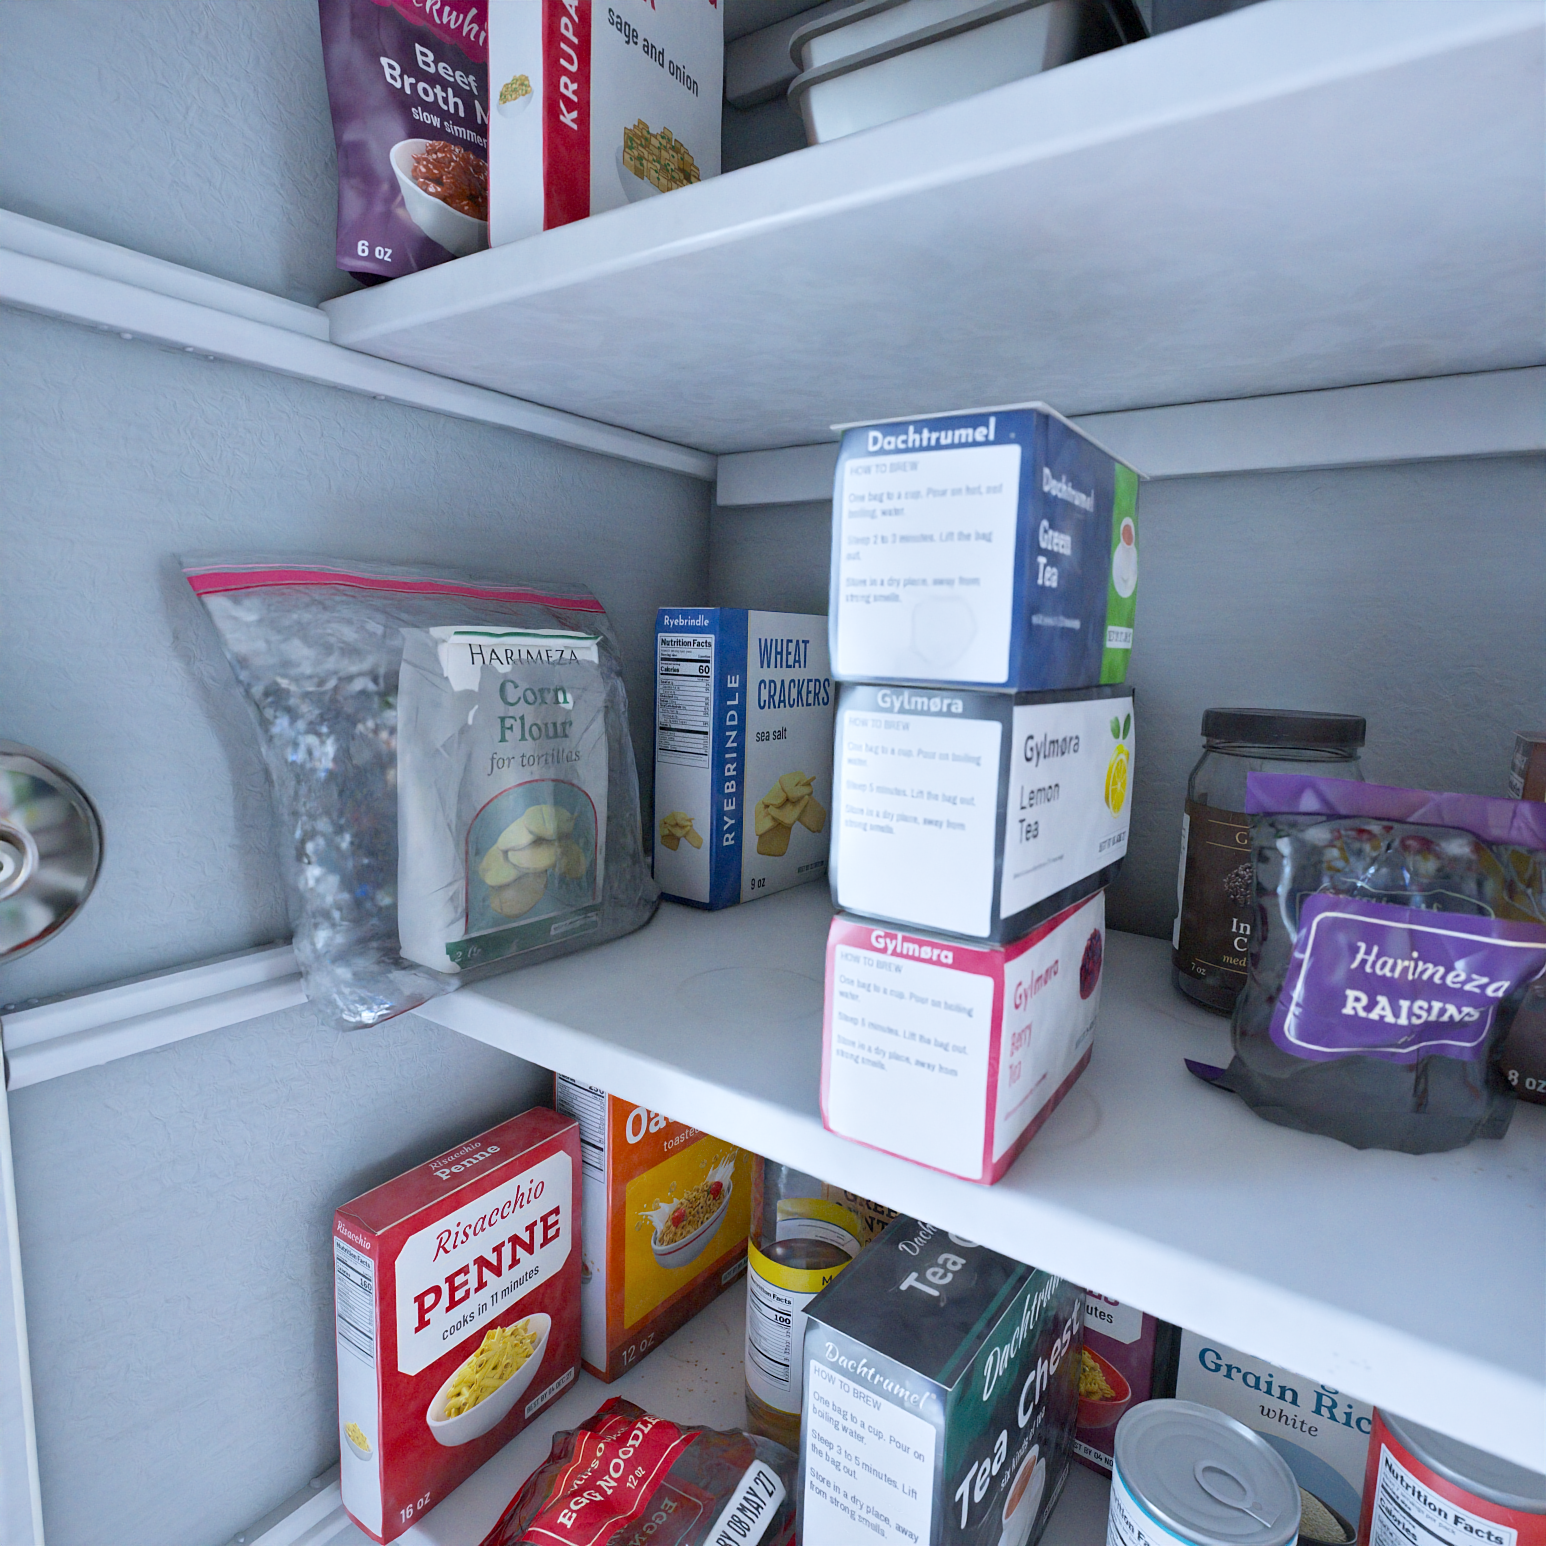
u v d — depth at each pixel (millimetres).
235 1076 502
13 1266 375
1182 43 256
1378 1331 257
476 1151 591
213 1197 499
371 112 448
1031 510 274
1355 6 234
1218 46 251
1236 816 457
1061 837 338
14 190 391
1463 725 505
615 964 521
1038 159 283
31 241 387
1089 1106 375
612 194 453
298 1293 544
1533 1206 316
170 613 455
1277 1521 396
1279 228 323
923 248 349
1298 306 394
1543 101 246
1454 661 505
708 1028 439
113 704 439
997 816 300
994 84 361
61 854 382
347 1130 560
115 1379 468
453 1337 554
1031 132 280
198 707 469
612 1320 645
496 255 415
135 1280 471
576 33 425
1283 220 317
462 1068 625
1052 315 414
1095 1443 592
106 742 438
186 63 437
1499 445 471
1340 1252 288
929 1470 413
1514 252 336
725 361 498
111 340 424
